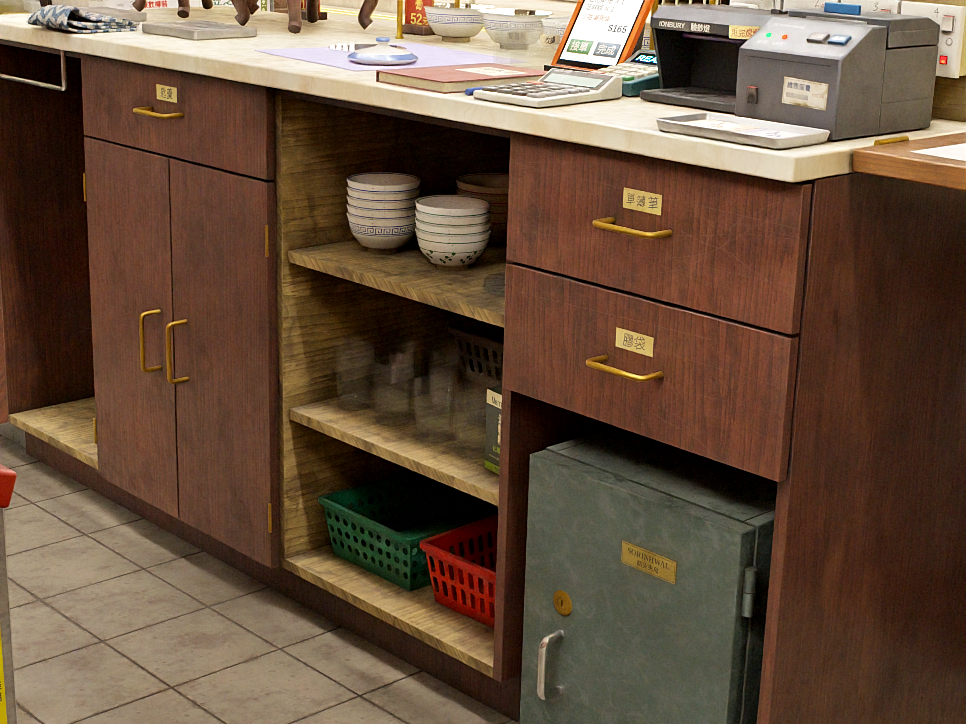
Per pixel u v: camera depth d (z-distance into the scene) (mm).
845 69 1795
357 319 2636
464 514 2830
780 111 1859
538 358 2091
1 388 1144
